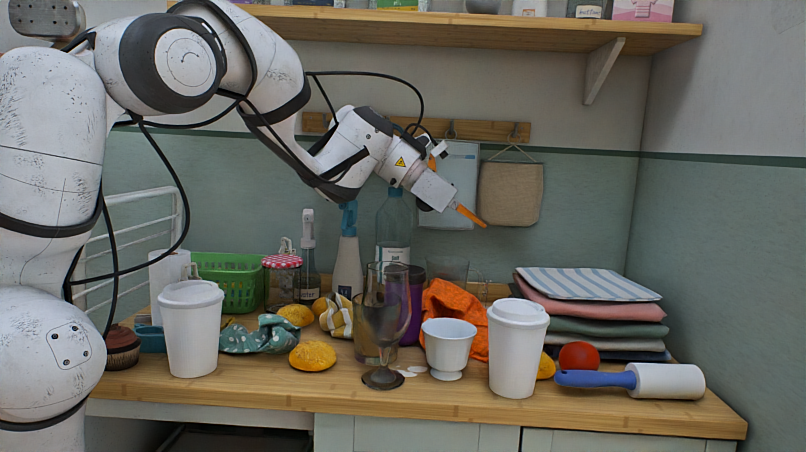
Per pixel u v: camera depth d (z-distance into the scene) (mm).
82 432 557
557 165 1138
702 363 835
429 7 985
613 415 707
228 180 1170
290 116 730
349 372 793
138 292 1231
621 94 1104
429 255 1188
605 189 1144
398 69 1110
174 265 892
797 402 624
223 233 1195
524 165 1081
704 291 841
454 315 968
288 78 685
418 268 914
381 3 955
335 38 1064
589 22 880
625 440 724
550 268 1086
